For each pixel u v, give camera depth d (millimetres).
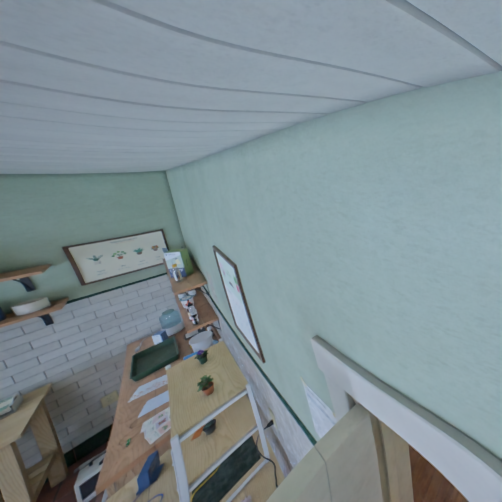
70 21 107
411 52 163
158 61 135
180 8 94
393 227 338
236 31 110
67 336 2118
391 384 431
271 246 648
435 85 258
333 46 142
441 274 305
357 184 366
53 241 2019
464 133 250
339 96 272
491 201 247
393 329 387
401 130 298
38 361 2062
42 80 167
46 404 2125
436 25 129
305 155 442
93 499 2032
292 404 975
